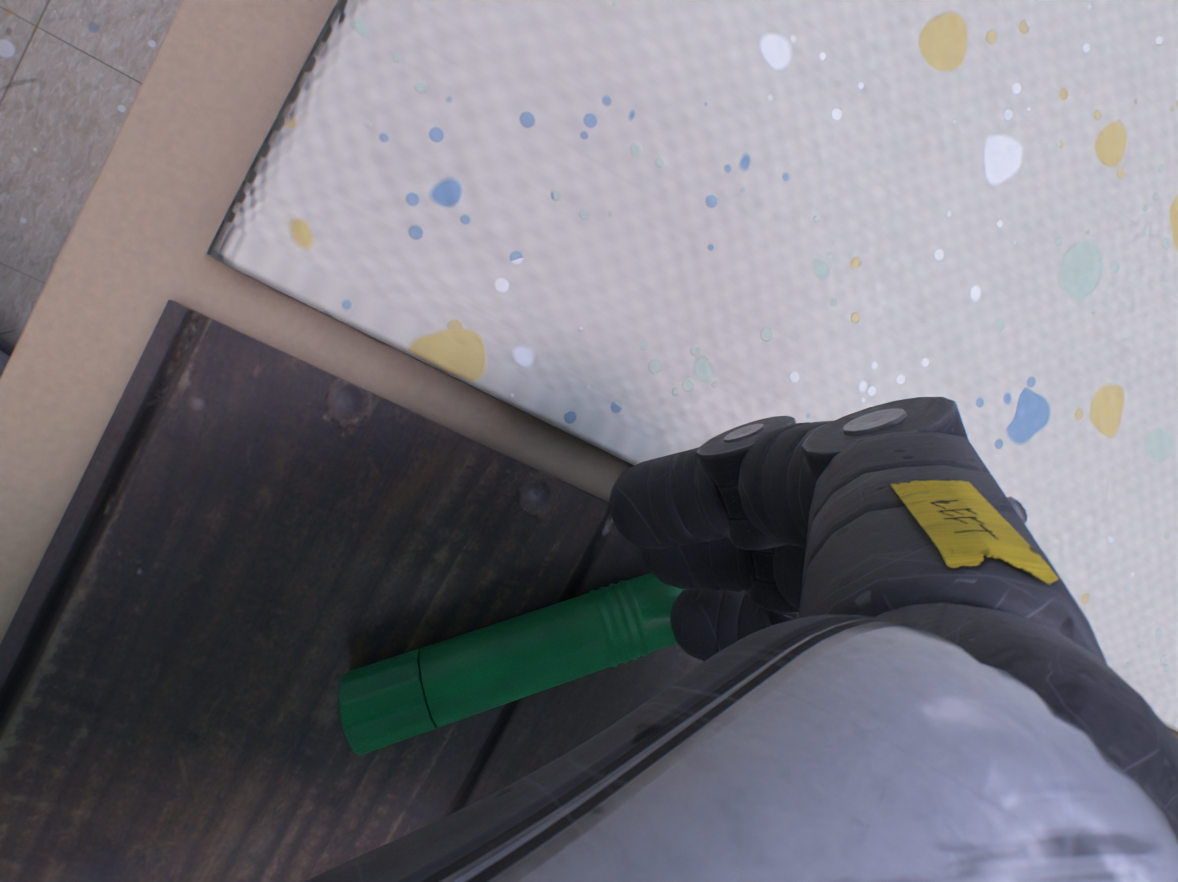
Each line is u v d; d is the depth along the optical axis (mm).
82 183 876
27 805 174
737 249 191
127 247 162
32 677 170
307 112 160
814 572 56
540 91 172
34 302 884
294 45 164
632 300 184
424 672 175
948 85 200
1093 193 219
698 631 155
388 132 164
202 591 176
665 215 184
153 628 175
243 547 177
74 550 167
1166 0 214
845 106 193
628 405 186
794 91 189
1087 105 213
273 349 171
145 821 182
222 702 182
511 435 192
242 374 170
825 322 201
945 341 213
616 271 182
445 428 184
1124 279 227
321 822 194
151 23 867
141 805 181
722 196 188
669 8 177
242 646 181
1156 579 248
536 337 178
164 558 173
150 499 170
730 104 185
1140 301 230
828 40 189
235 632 180
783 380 199
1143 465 241
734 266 191
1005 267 215
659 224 184
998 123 206
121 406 165
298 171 160
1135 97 217
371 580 186
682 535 115
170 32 158
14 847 175
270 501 177
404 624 190
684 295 188
